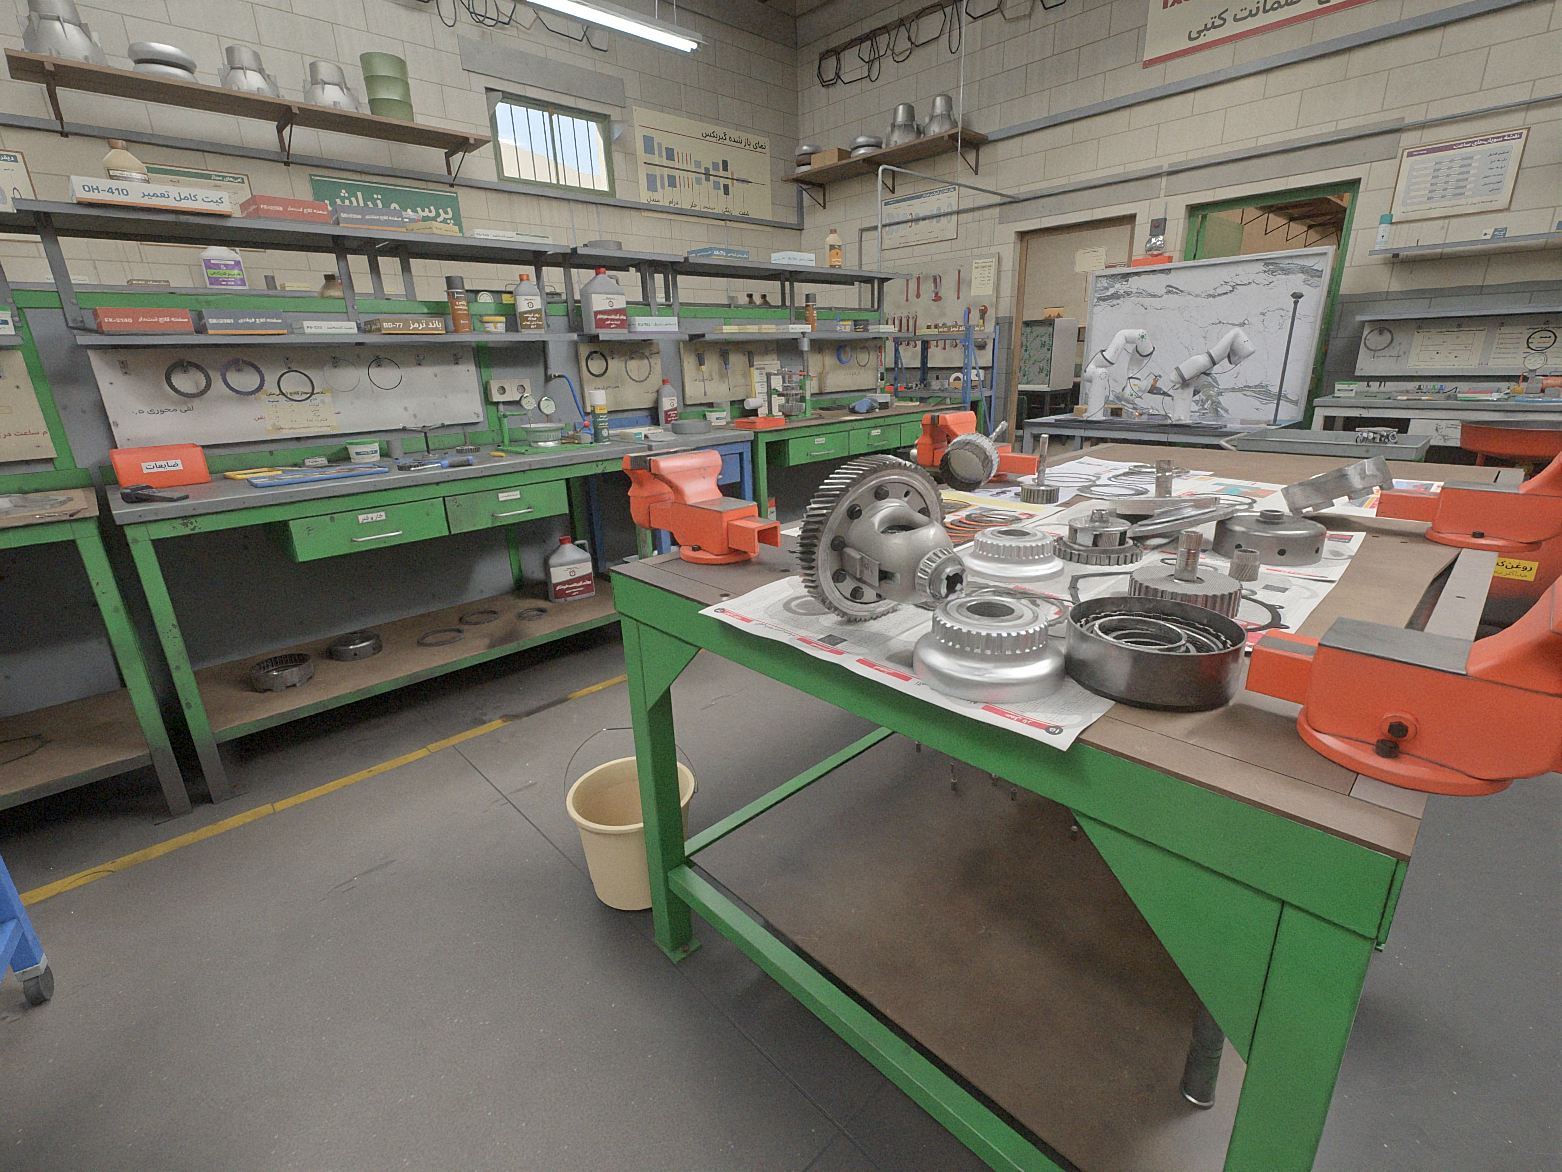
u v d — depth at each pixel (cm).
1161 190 481.3
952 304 608.2
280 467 235.5
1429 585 107.4
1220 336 454.1
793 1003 138.0
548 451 269.1
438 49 469.2
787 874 141.1
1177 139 468.1
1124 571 115.2
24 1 346.8
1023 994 113.4
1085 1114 95.5
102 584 181.1
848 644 90.5
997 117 548.6
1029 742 71.9
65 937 160.2
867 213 653.4
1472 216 381.0
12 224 216.3
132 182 197.4
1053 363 829.2
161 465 212.2
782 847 148.9
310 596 268.3
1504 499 119.8
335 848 186.9
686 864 148.9
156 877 178.3
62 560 220.1
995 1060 103.1
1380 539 130.0
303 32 420.5
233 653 255.2
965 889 135.8
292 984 146.0
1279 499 164.8
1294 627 91.6
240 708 217.8
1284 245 673.5
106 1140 117.5
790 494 435.1
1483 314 369.6
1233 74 435.5
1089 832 70.3
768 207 680.2
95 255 380.0
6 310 190.7
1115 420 450.2
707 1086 122.9
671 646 120.0
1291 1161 63.1
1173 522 124.9
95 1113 121.8
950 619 78.2
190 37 388.5
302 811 203.0
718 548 126.8
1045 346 887.5
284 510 204.8
